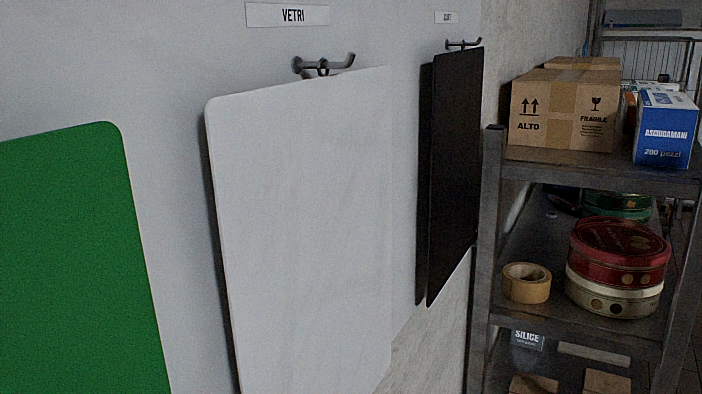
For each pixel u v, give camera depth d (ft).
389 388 2.142
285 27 1.064
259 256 0.962
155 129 0.793
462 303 3.232
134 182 0.770
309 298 1.162
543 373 4.321
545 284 3.342
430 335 2.626
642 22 20.123
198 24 0.842
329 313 1.265
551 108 3.164
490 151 2.949
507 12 3.279
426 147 2.018
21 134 0.606
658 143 2.744
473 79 2.242
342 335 1.354
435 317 2.666
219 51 0.897
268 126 0.931
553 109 3.160
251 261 0.941
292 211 1.046
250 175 0.903
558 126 3.178
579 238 3.297
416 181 1.964
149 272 0.821
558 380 4.227
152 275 0.828
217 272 0.976
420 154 1.963
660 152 2.753
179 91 0.826
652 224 4.608
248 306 0.952
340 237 1.262
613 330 3.052
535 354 4.576
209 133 0.798
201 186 0.904
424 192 2.074
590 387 4.057
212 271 0.962
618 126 3.865
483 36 2.778
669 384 2.869
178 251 0.874
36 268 0.568
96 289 0.645
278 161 0.976
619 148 3.199
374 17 1.438
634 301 3.095
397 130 1.714
